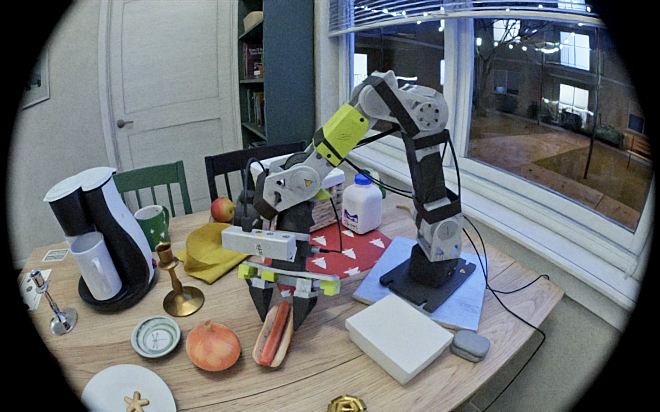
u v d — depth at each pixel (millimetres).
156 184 902
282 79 1344
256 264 455
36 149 1244
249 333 430
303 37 1302
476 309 444
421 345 352
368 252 652
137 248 463
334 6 1248
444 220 448
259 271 587
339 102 1463
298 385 341
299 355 393
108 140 1570
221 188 2219
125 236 439
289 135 1476
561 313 493
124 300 426
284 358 387
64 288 441
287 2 1186
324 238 709
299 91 1409
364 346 392
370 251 656
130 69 1533
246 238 332
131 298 441
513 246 620
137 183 866
